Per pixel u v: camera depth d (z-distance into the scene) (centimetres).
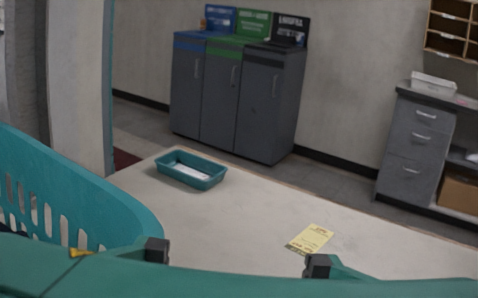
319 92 321.8
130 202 39.3
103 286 9.9
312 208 91.4
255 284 11.5
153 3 386.9
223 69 312.0
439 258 74.6
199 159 103.3
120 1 411.4
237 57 301.8
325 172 321.3
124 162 299.4
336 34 298.8
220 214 85.3
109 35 141.3
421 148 247.6
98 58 81.9
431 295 11.1
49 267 10.2
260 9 326.9
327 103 320.8
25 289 8.6
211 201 90.0
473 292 11.1
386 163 264.6
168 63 398.8
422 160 249.4
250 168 314.5
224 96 319.1
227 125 325.9
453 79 258.7
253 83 301.3
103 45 140.3
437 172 245.4
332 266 15.6
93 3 75.3
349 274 14.7
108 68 146.4
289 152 344.7
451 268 71.2
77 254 11.5
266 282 11.7
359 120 310.0
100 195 41.6
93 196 42.5
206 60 318.1
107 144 158.2
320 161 339.3
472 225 245.6
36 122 76.6
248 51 295.2
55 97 74.4
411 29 265.4
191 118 344.4
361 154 317.4
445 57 257.3
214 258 70.9
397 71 281.4
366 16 281.2
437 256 75.3
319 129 331.6
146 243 15.9
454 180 250.2
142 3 394.9
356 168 322.9
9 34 61.8
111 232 41.2
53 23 68.0
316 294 11.1
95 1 75.6
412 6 259.3
